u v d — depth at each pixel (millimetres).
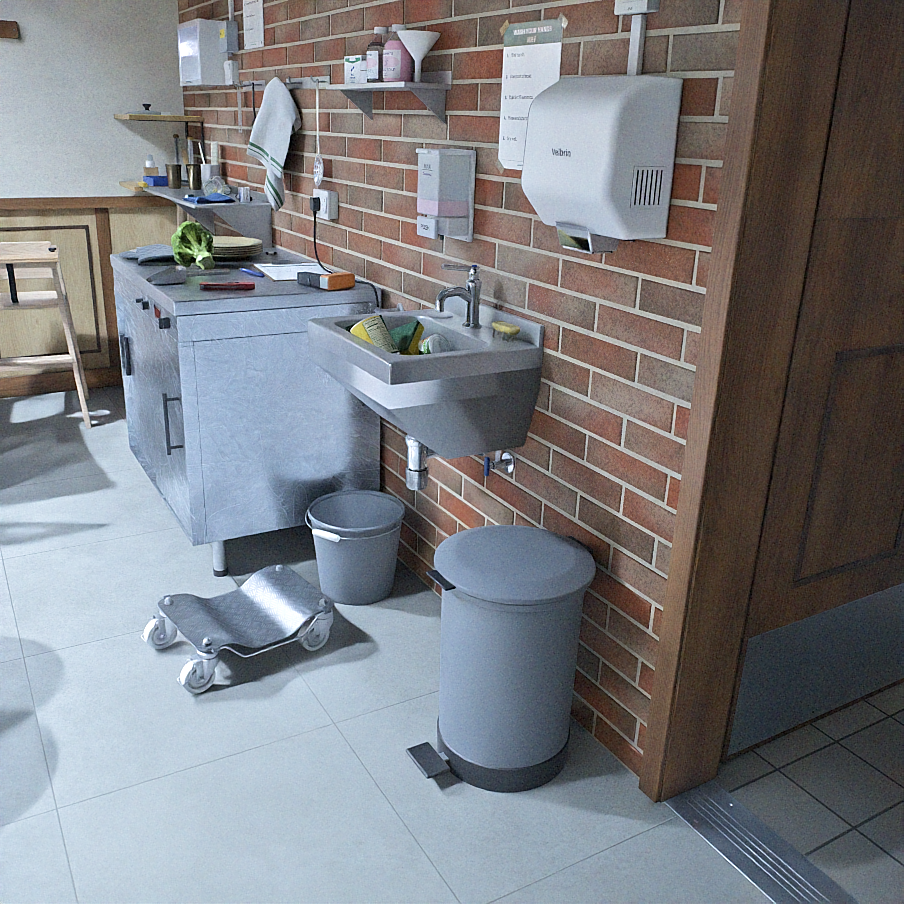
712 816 1805
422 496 2606
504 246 2044
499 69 1958
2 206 3962
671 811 1817
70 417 4000
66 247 4168
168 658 2265
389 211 2521
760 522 1701
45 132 3973
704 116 1478
